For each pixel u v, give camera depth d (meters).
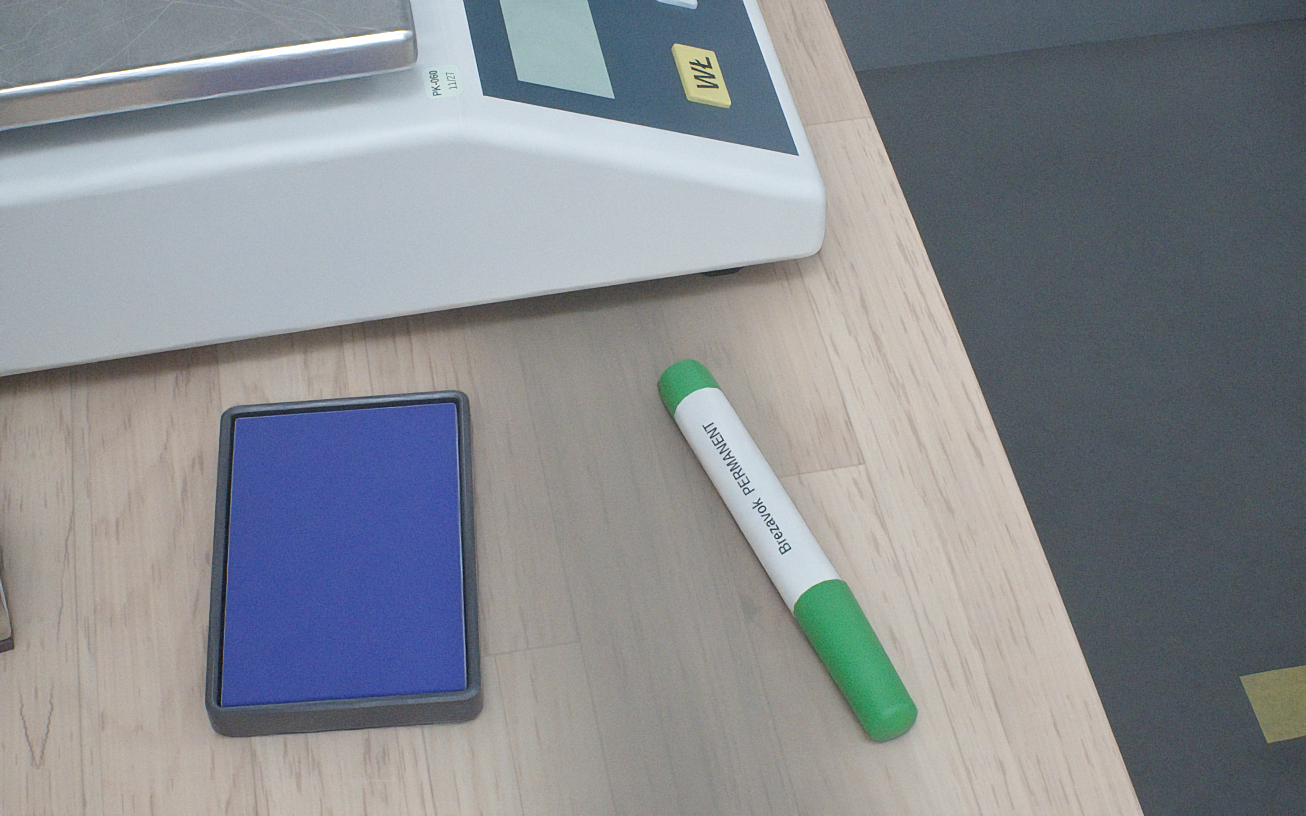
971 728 0.588
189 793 0.578
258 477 0.638
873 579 0.623
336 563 0.616
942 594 0.618
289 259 0.648
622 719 0.592
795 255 0.687
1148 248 1.953
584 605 0.618
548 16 0.679
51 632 0.614
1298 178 2.013
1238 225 1.972
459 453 0.650
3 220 0.617
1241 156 2.034
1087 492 1.766
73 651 0.609
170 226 0.631
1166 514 1.749
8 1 0.626
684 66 0.684
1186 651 1.659
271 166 0.623
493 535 0.636
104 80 0.603
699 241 0.674
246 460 0.642
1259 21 2.168
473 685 0.586
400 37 0.612
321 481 0.636
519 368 0.679
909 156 2.039
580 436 0.660
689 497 0.643
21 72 0.604
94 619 0.617
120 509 0.644
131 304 0.649
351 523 0.626
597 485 0.647
